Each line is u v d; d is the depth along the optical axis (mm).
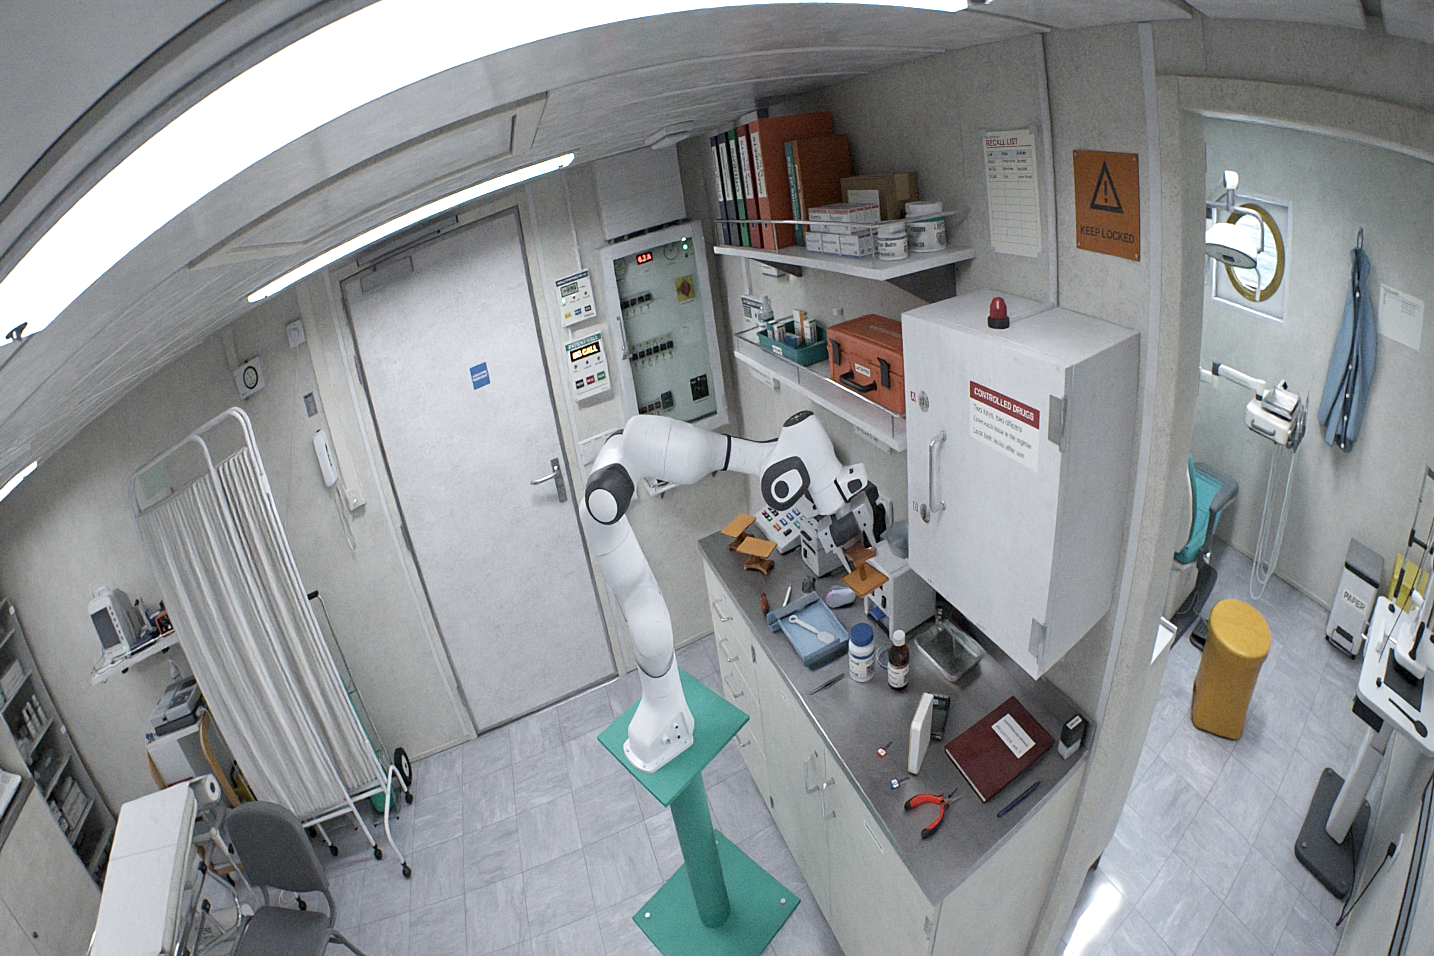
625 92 1002
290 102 320
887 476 1771
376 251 2126
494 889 2173
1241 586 2316
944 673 1386
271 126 338
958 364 961
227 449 2075
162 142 240
